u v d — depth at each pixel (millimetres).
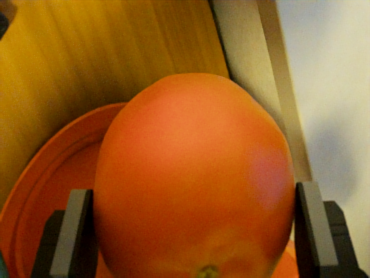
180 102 184
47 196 419
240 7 489
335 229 190
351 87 451
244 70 542
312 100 425
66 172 424
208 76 197
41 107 419
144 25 456
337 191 483
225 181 176
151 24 460
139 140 181
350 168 485
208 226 174
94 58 436
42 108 420
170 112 182
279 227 188
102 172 186
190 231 173
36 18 397
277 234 187
